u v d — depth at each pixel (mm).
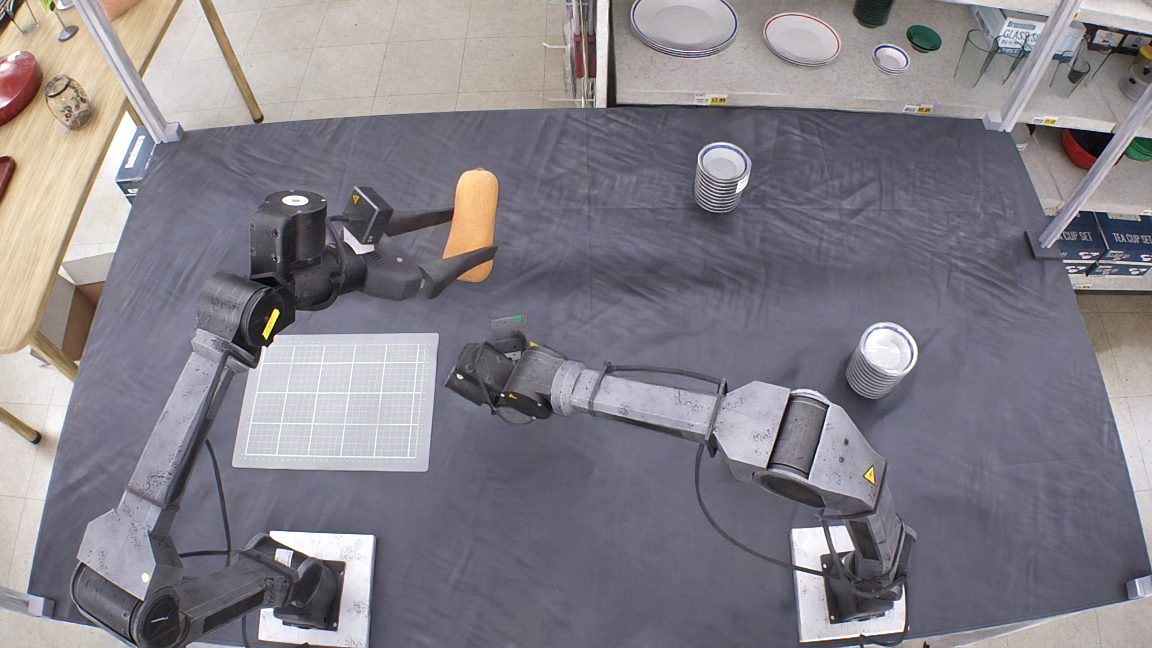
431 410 1067
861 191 1263
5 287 1306
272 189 1282
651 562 959
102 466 1023
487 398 798
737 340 1120
